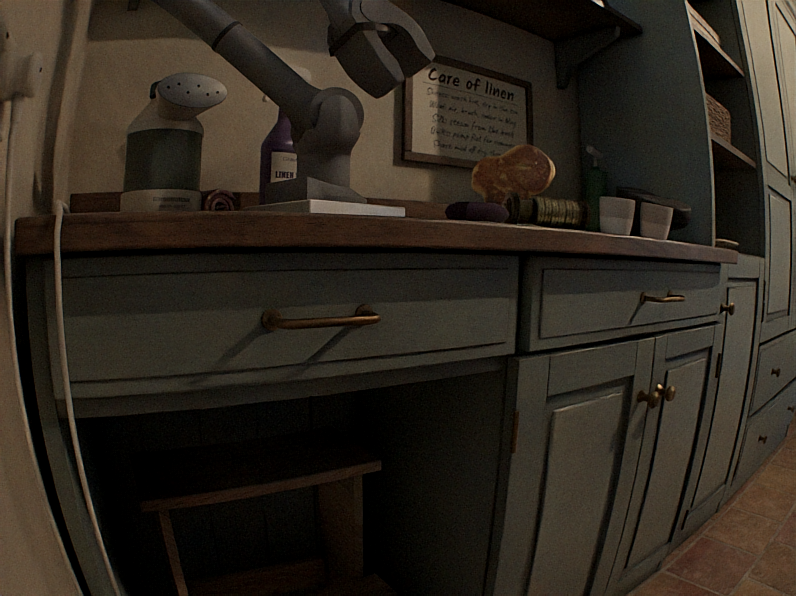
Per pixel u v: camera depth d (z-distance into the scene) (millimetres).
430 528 856
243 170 926
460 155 1164
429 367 619
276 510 1012
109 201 776
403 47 601
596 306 736
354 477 828
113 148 791
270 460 808
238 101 900
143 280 419
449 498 804
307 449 864
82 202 749
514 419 664
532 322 670
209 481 710
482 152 1196
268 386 518
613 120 1254
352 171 1042
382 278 543
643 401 846
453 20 1122
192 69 842
